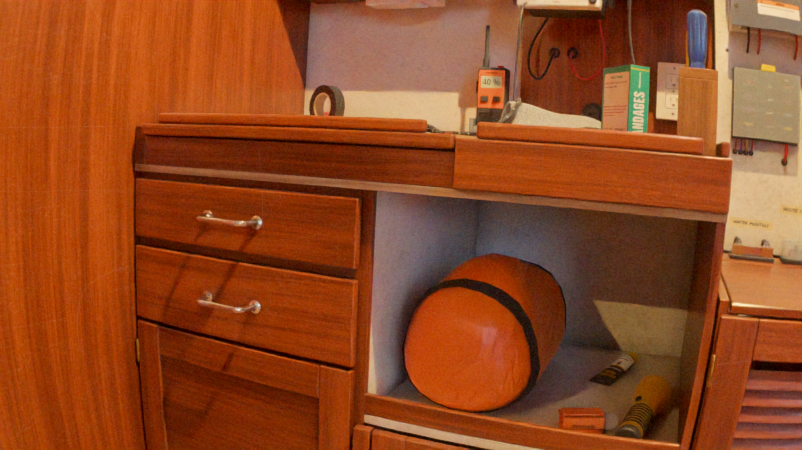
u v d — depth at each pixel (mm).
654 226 1354
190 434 1156
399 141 921
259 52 1469
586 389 1158
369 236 987
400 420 993
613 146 813
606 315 1409
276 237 1031
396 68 1566
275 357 1051
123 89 1099
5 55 837
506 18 1452
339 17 1614
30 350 935
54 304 988
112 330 1121
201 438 1145
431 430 974
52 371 982
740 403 773
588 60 1379
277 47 1532
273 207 1029
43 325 964
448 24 1507
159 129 1093
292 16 1575
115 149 1099
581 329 1433
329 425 1022
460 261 1415
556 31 1401
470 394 987
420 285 1208
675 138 780
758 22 1098
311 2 1642
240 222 1014
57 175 978
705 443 795
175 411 1165
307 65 1659
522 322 999
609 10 1350
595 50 1371
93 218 1064
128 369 1163
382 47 1575
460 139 891
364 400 1014
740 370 772
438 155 917
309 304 1017
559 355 1359
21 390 910
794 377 747
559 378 1217
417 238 1173
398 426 996
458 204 1367
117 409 1135
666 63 1283
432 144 902
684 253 1332
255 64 1461
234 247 1065
